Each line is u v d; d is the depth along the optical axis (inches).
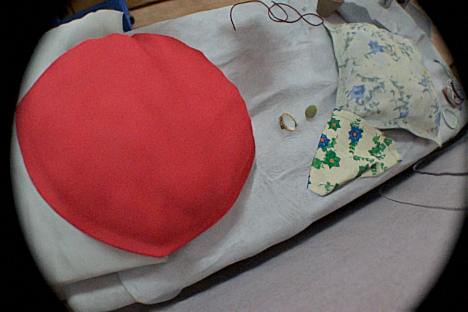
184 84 15.71
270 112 24.99
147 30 27.52
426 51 32.81
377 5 35.32
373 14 33.48
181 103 14.40
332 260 16.23
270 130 24.28
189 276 19.05
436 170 25.46
